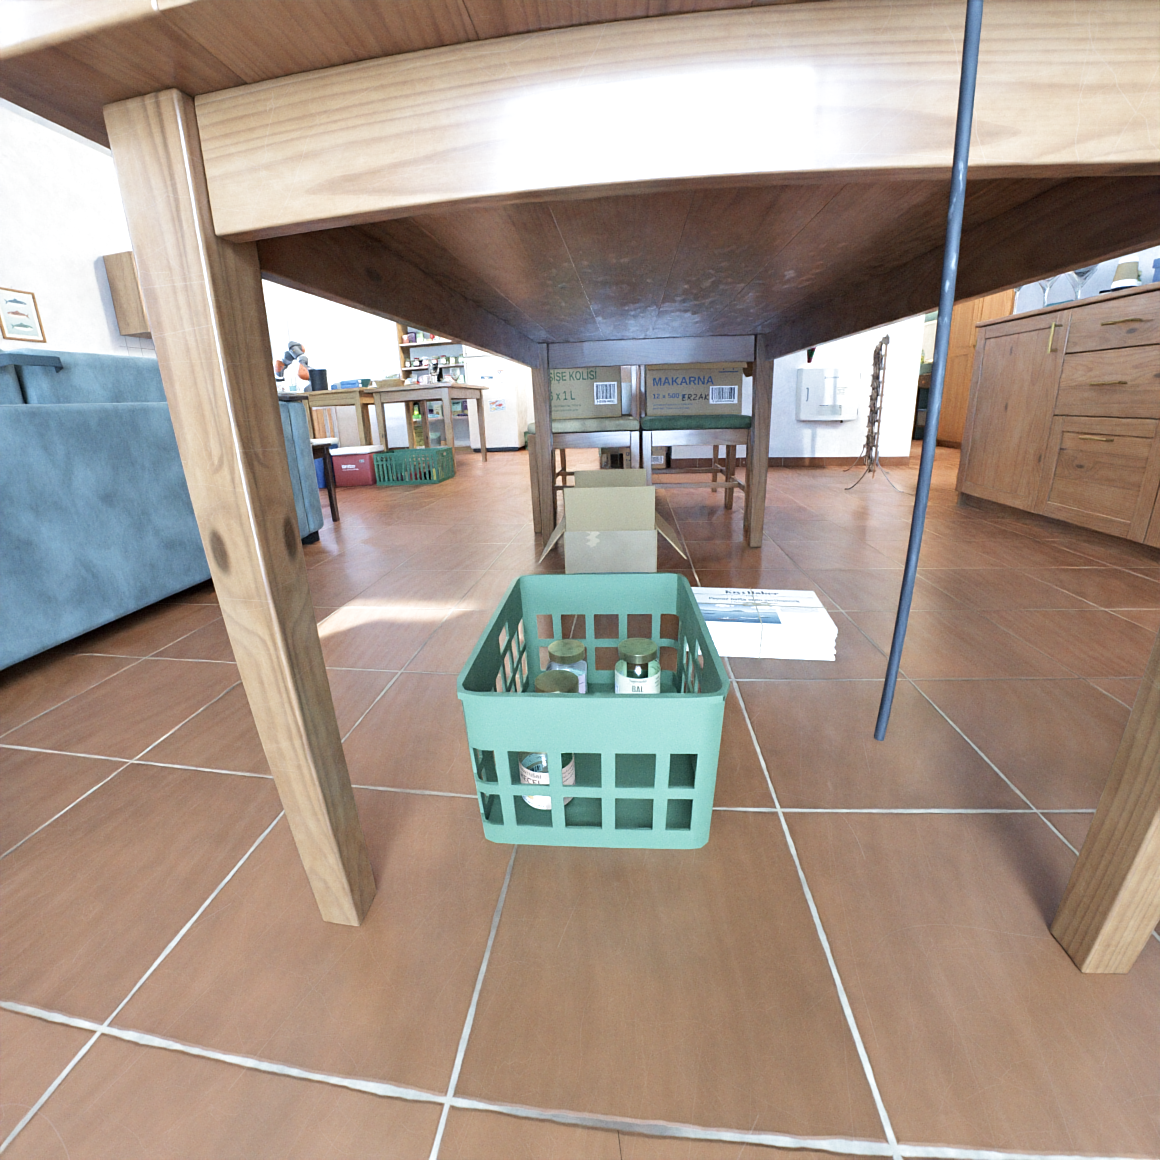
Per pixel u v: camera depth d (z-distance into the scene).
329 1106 0.346
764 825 0.598
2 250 3.338
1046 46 0.226
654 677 0.820
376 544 2.031
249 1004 0.416
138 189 0.292
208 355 0.321
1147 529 1.363
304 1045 0.386
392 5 0.230
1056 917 0.430
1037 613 1.120
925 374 5.667
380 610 1.342
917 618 1.136
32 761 0.746
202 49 0.247
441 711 0.875
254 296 0.347
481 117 0.270
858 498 2.540
